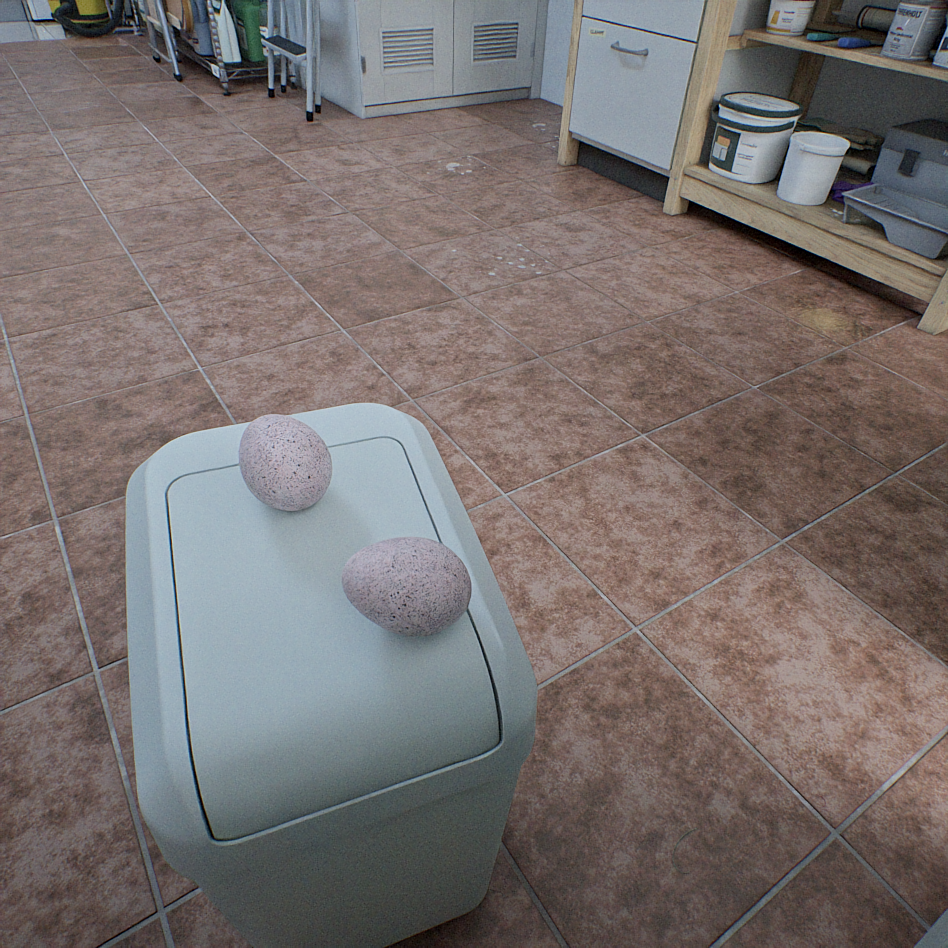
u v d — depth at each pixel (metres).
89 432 1.249
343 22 2.758
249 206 2.111
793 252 1.991
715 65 1.917
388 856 0.480
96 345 1.474
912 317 1.710
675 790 0.792
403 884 0.535
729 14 1.842
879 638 0.965
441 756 0.408
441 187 2.302
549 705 0.868
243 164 2.406
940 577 1.056
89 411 1.296
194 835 0.363
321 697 0.389
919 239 1.619
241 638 0.407
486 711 0.409
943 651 0.952
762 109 1.852
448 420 1.316
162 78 3.326
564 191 2.314
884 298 1.784
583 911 0.696
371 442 0.522
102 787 0.771
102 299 1.629
